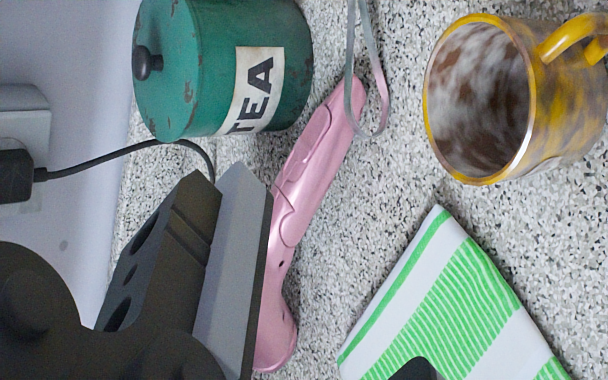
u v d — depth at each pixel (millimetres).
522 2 531
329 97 634
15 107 685
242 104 651
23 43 710
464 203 580
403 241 629
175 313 91
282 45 668
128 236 856
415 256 588
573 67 456
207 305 93
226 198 111
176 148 851
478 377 570
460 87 501
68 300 72
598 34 431
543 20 486
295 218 643
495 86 526
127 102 810
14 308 64
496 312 548
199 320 92
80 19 738
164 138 650
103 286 888
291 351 721
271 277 656
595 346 508
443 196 595
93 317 897
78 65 756
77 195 815
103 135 807
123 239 853
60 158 784
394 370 624
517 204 546
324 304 707
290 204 644
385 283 617
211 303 92
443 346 589
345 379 652
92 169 815
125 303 96
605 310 501
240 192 109
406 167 621
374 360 635
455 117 498
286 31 675
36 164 710
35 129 695
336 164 643
